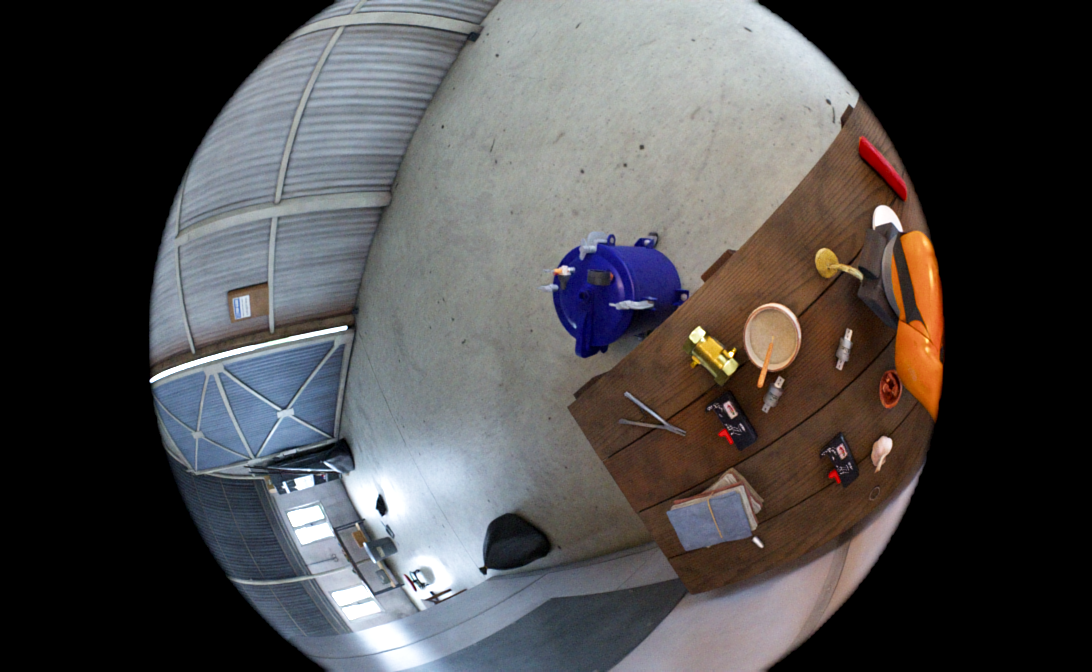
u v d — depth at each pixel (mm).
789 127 855
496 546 2041
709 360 588
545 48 1477
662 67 1120
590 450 1769
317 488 6714
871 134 262
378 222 3054
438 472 3000
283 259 2595
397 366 3158
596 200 1505
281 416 4195
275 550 4546
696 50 980
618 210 1443
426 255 2503
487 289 2090
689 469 692
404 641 1372
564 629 997
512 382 2077
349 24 1117
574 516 1930
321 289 3264
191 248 1532
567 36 1366
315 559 5530
